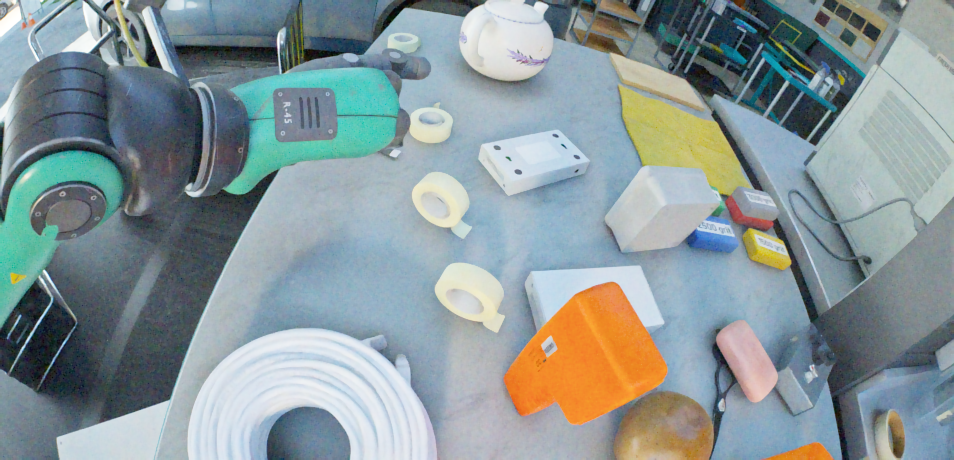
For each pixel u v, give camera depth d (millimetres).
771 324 405
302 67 216
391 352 300
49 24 2455
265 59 2095
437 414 276
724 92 3164
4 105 1319
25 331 579
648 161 547
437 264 362
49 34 2222
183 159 137
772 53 3586
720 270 443
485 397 293
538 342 231
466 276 296
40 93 66
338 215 372
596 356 177
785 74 1692
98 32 1502
